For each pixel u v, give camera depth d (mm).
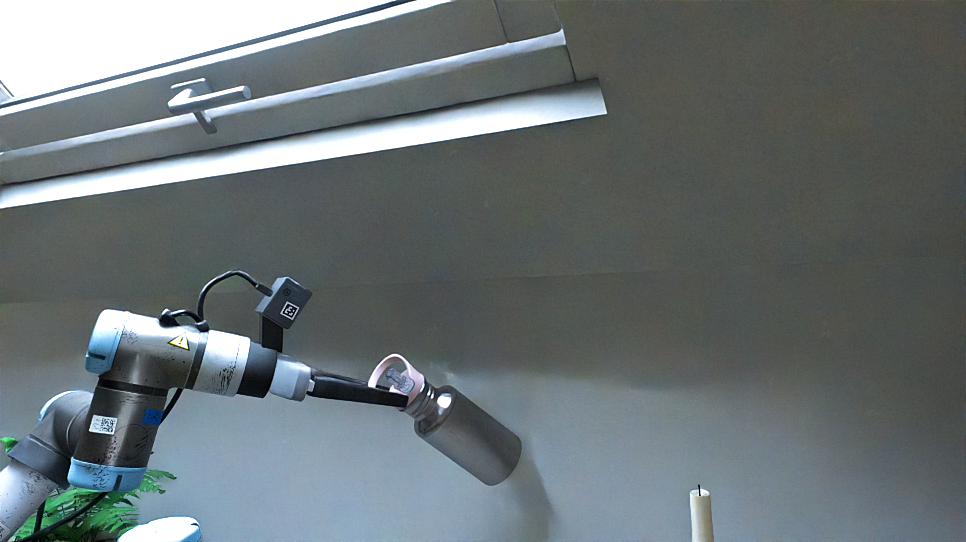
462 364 893
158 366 642
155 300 1151
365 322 959
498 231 804
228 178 887
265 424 1057
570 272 815
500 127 711
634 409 793
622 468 805
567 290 821
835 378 698
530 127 690
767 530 737
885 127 584
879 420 683
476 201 782
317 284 988
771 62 574
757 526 742
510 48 743
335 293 980
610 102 644
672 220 717
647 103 633
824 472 709
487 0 685
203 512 1131
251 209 916
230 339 682
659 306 772
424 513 935
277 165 844
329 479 1007
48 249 1150
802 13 542
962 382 651
